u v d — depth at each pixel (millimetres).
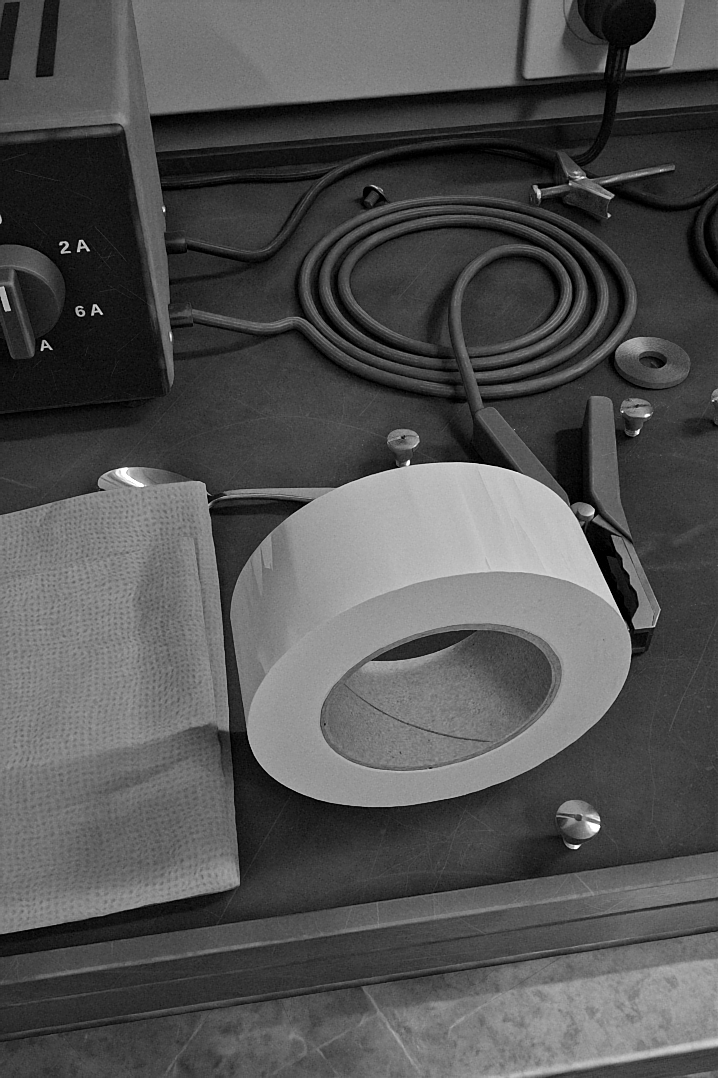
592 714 328
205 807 339
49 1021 326
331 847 339
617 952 347
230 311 529
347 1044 330
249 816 346
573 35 578
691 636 392
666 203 580
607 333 513
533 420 472
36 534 420
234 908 326
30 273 398
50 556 414
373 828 343
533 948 339
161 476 440
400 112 652
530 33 574
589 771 355
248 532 430
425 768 333
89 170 387
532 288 538
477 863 334
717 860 323
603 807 346
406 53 581
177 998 327
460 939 326
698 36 598
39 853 333
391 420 473
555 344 502
